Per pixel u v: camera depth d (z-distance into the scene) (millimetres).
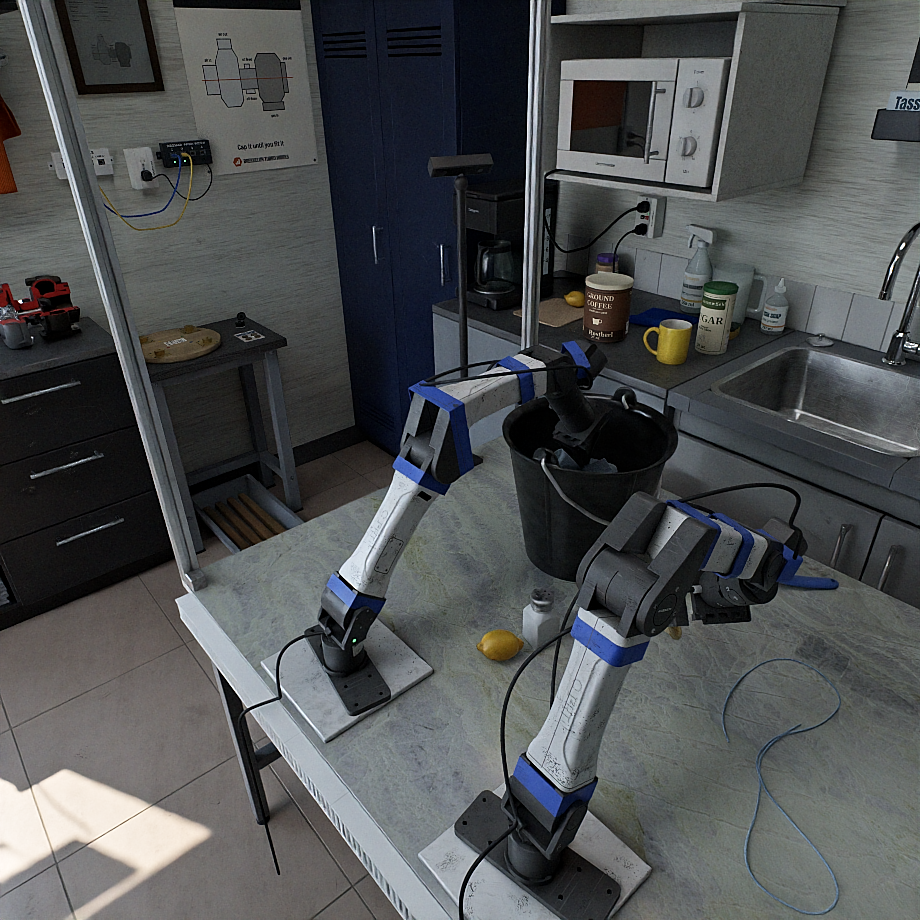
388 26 2169
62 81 894
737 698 1046
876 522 1376
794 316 1963
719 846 852
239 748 1527
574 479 1133
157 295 2483
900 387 1691
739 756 960
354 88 2407
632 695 1055
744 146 1566
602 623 704
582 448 1233
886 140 1658
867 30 1614
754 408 1539
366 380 3040
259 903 1521
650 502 722
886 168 1678
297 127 2577
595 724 736
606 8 1750
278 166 2586
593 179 1809
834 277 1853
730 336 1900
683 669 1097
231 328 2577
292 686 1069
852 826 871
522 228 2085
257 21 2355
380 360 2891
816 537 1488
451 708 1040
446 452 1004
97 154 2178
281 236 2701
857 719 1010
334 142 2611
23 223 2145
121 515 2327
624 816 888
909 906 788
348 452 3259
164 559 2559
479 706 1042
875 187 1709
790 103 1621
